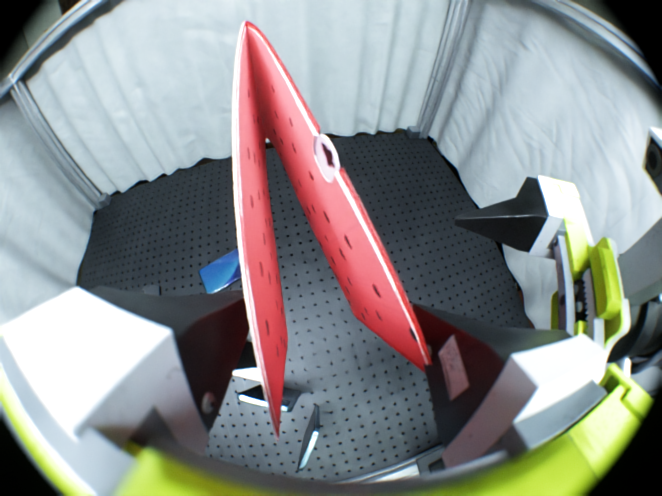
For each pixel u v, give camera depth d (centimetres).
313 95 59.2
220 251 52.7
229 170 66.0
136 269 49.0
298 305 47.1
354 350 42.7
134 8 19.3
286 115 10.0
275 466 29.4
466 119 56.3
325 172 8.5
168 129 52.5
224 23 33.8
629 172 12.0
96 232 54.3
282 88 8.5
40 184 28.9
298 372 40.3
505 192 50.0
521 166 42.1
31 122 19.1
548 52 19.6
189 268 50.1
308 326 45.0
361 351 42.5
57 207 37.3
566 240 8.4
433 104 62.8
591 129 18.6
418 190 63.4
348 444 32.6
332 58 50.8
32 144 23.0
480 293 48.2
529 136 36.3
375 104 65.3
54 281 33.6
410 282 49.9
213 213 58.1
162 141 56.2
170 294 46.6
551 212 8.6
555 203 8.7
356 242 8.7
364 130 75.8
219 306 5.7
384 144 73.3
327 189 9.0
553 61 19.8
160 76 39.0
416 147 73.6
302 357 42.8
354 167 66.9
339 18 39.7
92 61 23.7
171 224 56.2
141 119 45.8
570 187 9.6
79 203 49.9
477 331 5.1
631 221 13.2
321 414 36.0
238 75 7.3
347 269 12.7
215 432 32.1
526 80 29.5
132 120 45.6
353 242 9.0
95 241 52.6
